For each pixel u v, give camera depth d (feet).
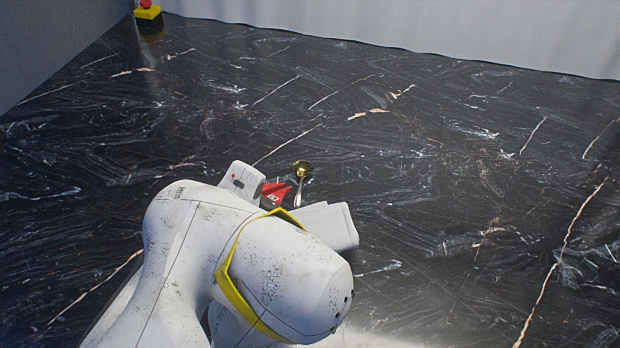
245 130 3.823
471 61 4.785
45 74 7.331
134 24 5.140
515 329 2.593
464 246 3.012
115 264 2.821
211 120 3.907
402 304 2.685
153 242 1.500
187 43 4.865
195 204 1.544
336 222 2.846
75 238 2.955
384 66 4.653
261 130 3.830
